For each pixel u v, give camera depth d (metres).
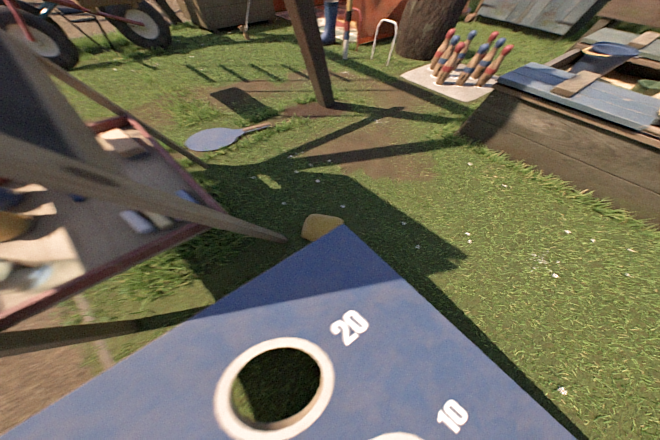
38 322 0.502
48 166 0.137
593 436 0.423
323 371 0.295
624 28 1.750
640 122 0.551
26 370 0.453
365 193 0.755
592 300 0.571
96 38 1.390
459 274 0.600
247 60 1.324
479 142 0.898
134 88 1.098
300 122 0.979
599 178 0.705
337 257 0.348
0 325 0.271
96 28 1.538
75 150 0.184
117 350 0.477
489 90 1.194
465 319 0.536
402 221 0.681
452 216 0.711
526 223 0.705
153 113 0.979
